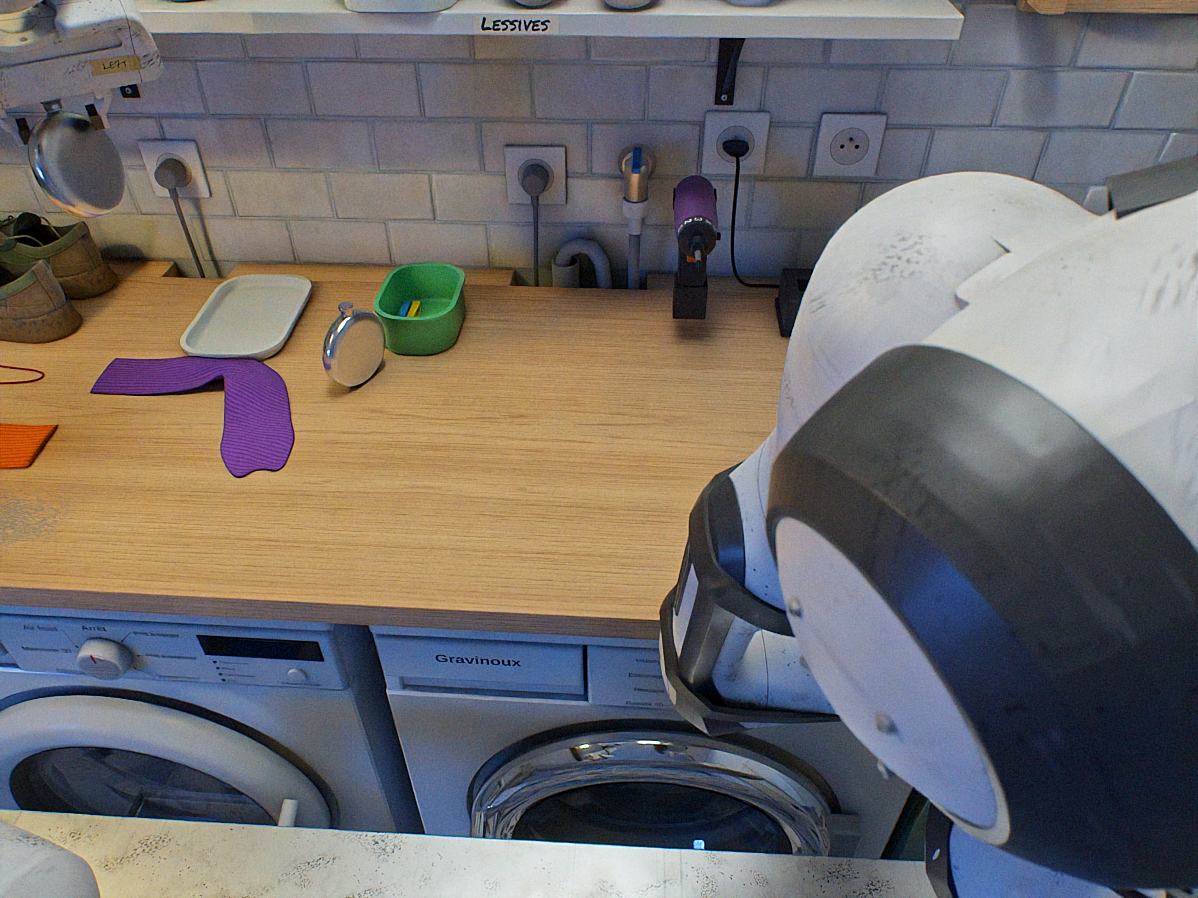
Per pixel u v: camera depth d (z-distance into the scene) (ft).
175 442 3.309
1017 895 1.174
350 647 3.120
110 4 2.390
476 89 3.744
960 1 3.394
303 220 4.210
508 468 3.176
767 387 3.537
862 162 3.808
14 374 3.663
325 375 3.633
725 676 1.640
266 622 2.892
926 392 0.496
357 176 4.039
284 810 3.388
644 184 3.766
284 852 2.474
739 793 3.102
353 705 3.197
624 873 2.421
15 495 3.092
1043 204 0.799
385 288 3.791
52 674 3.206
